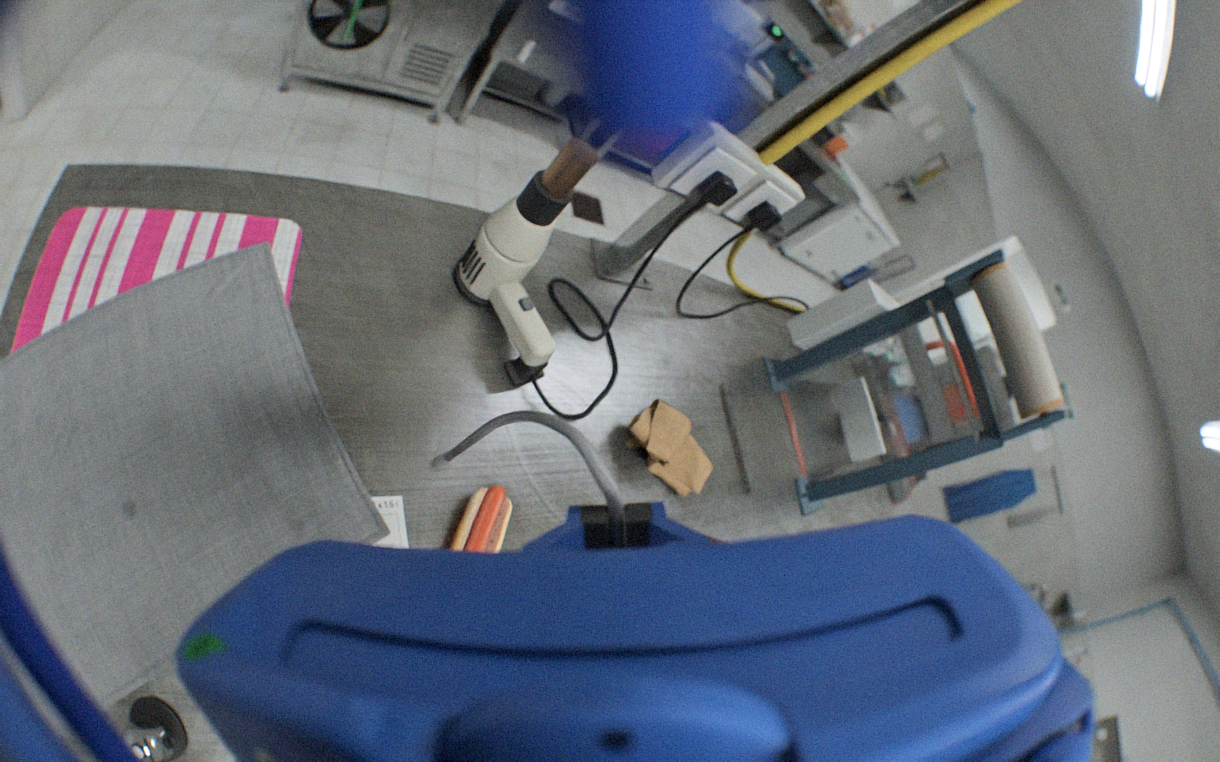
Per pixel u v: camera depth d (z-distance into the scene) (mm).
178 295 281
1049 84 1622
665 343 739
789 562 95
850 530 105
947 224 3473
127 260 238
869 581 82
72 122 423
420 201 521
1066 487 2504
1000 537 2975
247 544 276
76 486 161
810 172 2548
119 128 604
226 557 258
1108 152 1348
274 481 313
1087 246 2309
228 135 946
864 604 75
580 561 102
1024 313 483
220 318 312
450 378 474
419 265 493
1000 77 2439
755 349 932
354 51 1114
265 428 321
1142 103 723
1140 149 958
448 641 72
